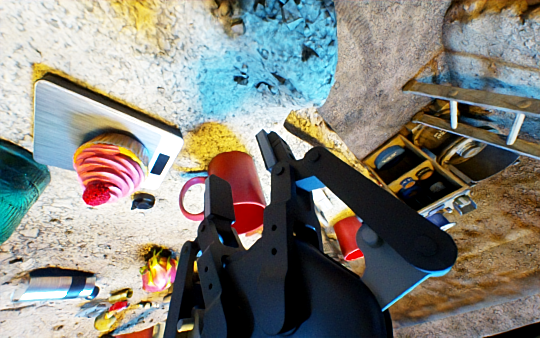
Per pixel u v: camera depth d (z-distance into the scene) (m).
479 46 1.047
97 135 0.195
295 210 0.080
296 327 0.058
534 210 1.367
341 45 1.087
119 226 0.344
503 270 1.387
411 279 0.052
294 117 0.324
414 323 1.647
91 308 0.556
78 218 0.304
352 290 0.055
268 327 0.057
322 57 0.128
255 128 0.256
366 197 0.061
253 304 0.072
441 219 1.478
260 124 0.253
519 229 1.388
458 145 1.380
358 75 1.247
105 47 0.162
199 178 0.278
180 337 0.093
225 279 0.084
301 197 0.101
